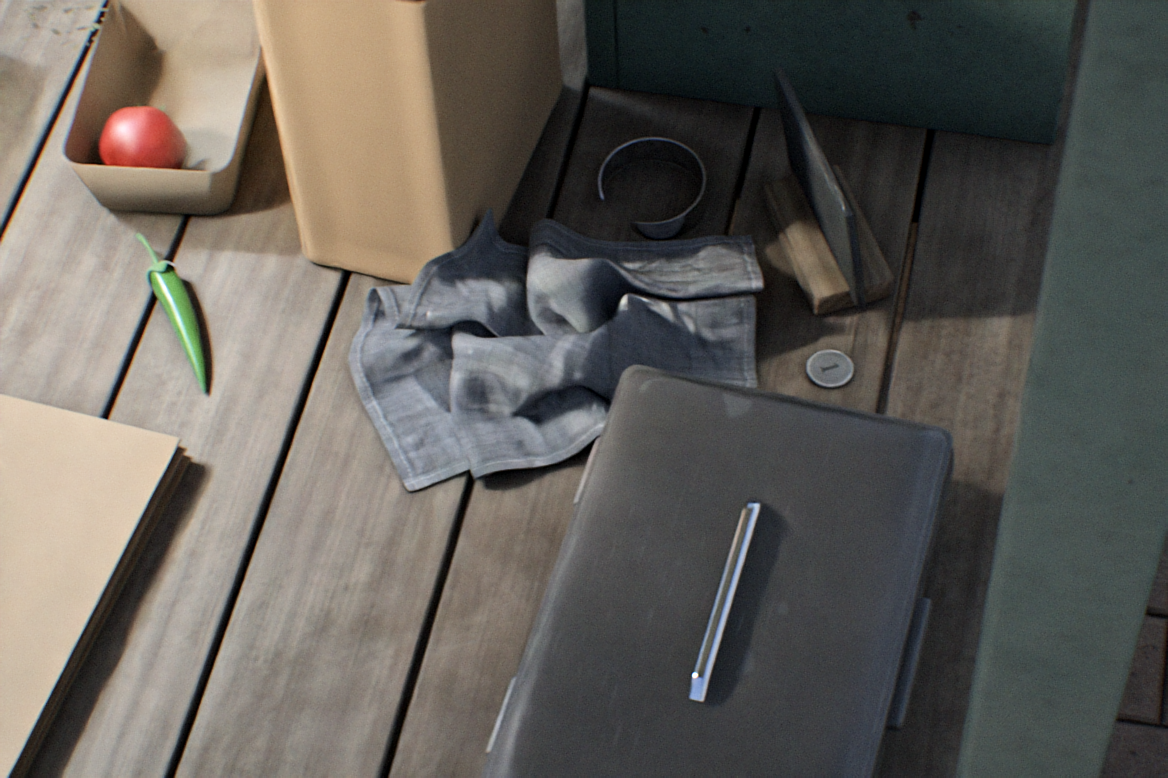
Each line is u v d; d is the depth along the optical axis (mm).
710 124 1393
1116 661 622
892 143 1380
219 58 1431
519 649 1189
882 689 1078
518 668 1183
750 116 1397
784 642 1091
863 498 1136
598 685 1080
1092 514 573
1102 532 578
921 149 1377
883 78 1360
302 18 1182
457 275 1300
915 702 1165
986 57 1330
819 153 1255
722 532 1127
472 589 1211
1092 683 633
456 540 1246
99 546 1210
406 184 1259
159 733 1167
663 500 1139
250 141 1397
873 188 1361
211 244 1351
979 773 683
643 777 1053
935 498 1141
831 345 1295
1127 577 591
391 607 1206
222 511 1243
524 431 1262
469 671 1182
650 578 1113
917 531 1127
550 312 1284
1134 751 2042
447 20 1175
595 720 1070
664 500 1139
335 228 1309
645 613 1102
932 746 1150
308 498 1247
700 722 1068
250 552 1238
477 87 1250
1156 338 518
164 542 1233
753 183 1366
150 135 1339
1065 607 607
